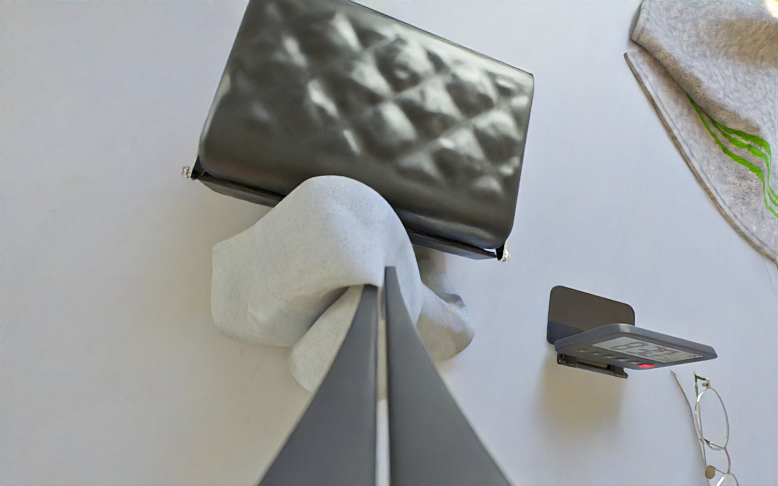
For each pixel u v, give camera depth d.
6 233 0.177
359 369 0.061
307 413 0.053
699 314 0.296
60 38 0.206
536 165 0.284
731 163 0.341
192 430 0.180
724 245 0.324
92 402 0.172
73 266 0.182
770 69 0.409
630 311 0.274
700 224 0.322
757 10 0.362
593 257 0.278
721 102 0.332
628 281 0.283
